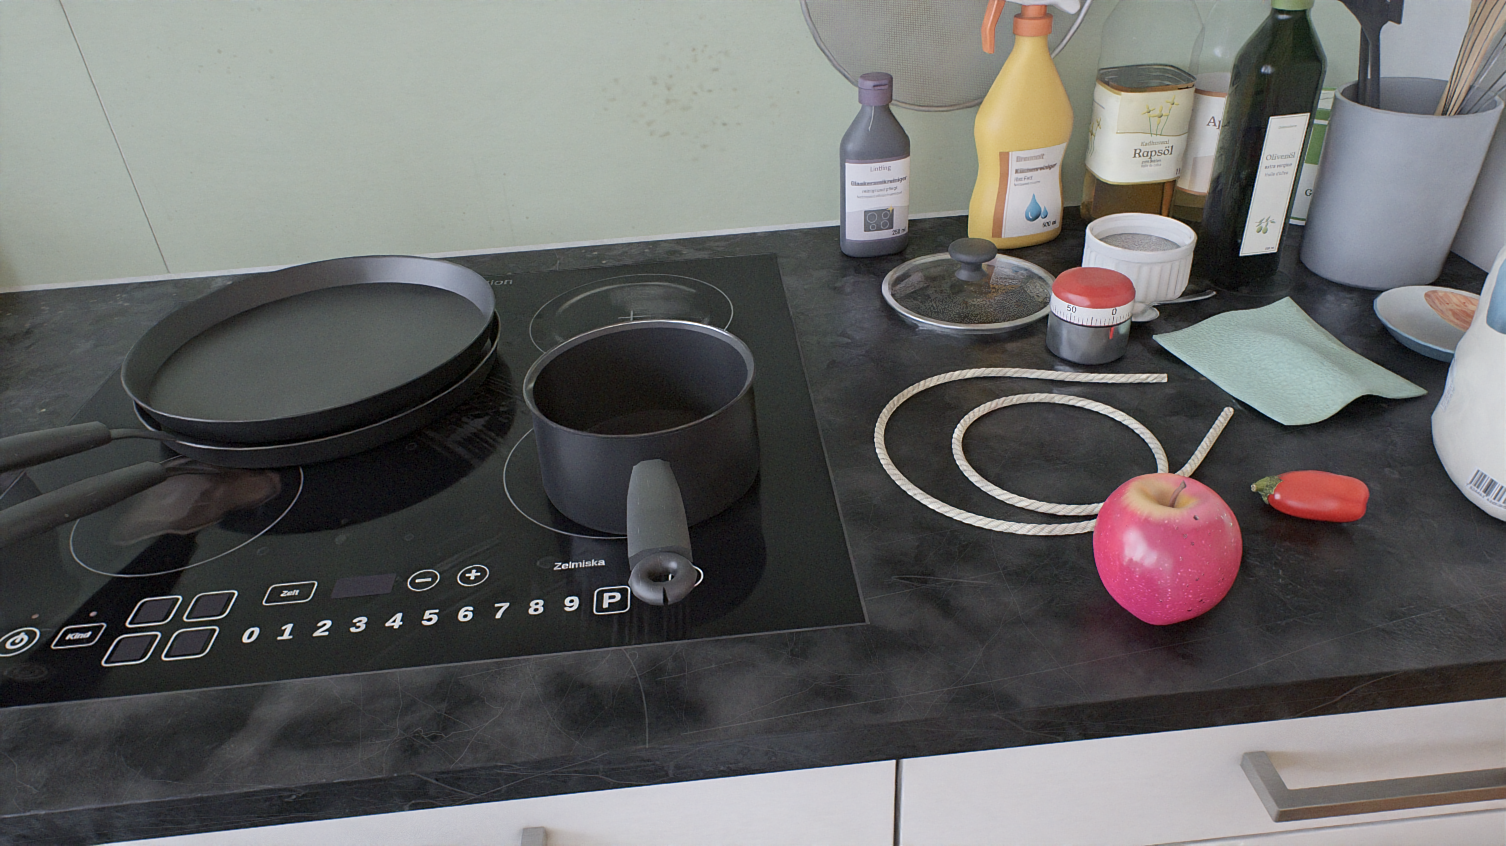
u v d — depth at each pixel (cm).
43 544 67.1
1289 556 59.8
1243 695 52.2
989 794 58.0
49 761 51.8
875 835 59.1
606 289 95.8
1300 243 96.3
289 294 91.5
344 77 94.4
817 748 51.6
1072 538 62.2
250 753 51.6
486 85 95.9
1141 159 94.7
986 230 97.5
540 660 55.9
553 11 92.9
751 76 97.5
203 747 52.1
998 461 69.3
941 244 100.5
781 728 51.1
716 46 95.7
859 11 93.7
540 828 56.0
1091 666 53.5
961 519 63.8
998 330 84.5
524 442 74.4
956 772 56.7
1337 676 52.1
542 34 93.9
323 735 52.3
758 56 96.5
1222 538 52.2
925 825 59.0
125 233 100.5
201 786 50.0
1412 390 73.4
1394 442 68.8
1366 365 76.7
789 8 94.5
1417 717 57.4
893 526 64.1
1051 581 59.1
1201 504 52.8
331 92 95.1
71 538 67.5
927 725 51.4
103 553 66.0
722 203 104.0
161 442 77.0
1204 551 51.9
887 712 51.6
